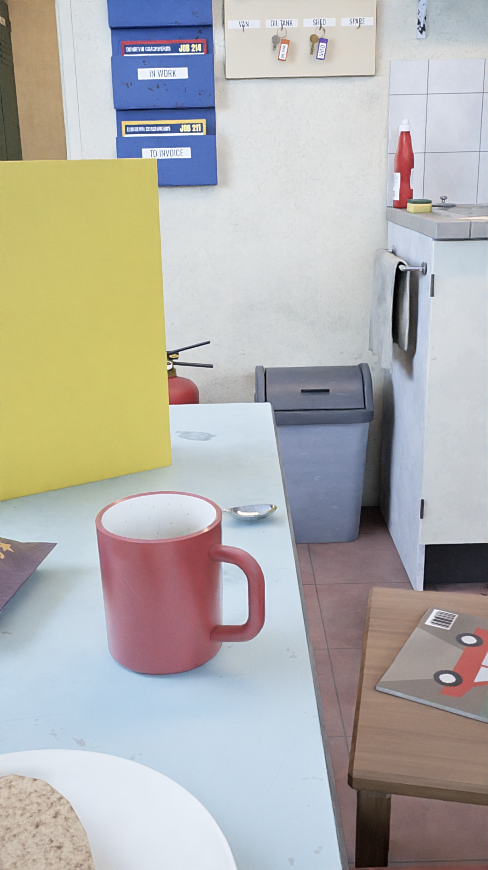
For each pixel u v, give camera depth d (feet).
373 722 3.055
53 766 1.438
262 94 7.486
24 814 1.308
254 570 1.696
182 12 7.167
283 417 7.394
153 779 1.394
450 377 6.300
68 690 1.738
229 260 7.921
